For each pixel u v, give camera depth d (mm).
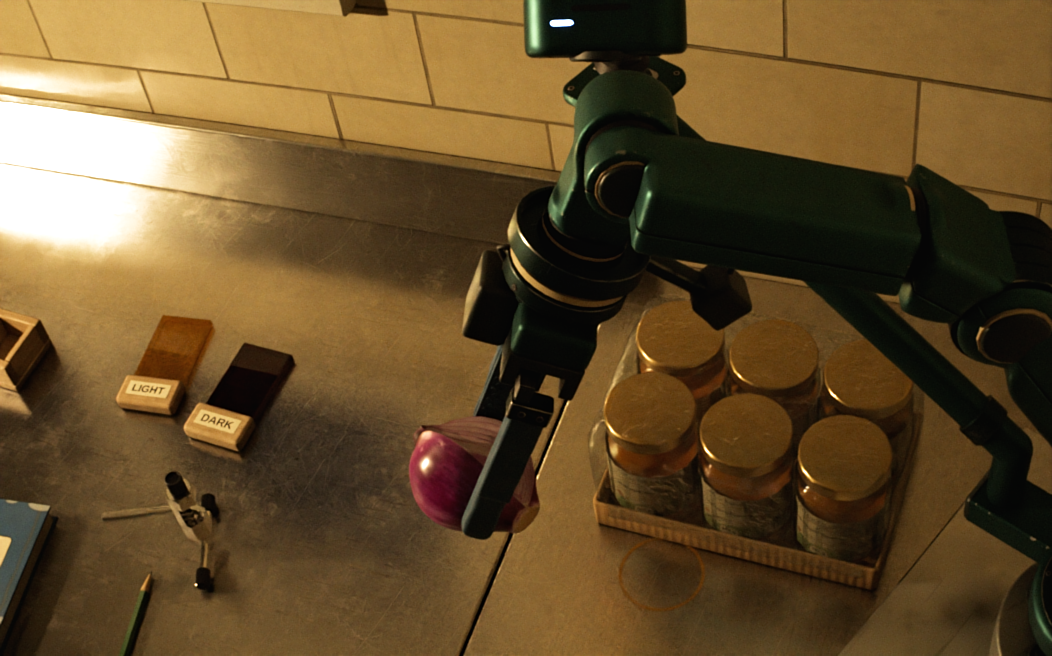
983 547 1080
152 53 1337
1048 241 700
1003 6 999
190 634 1129
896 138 1125
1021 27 1007
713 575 1109
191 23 1289
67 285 1390
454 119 1274
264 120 1357
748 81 1133
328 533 1175
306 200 1397
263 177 1392
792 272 670
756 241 658
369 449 1223
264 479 1216
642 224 655
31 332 1311
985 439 955
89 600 1159
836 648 1056
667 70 965
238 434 1231
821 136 1150
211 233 1409
